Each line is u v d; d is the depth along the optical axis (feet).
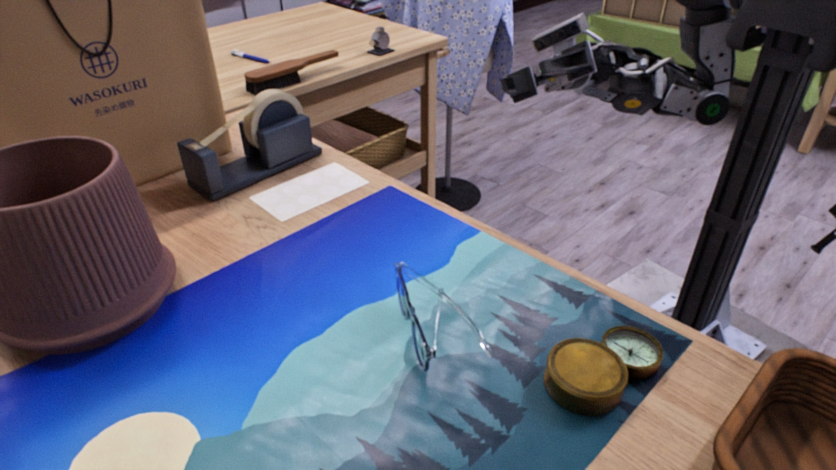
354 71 4.847
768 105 2.891
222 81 4.595
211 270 2.413
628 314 2.190
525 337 2.094
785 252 7.428
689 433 1.770
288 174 3.061
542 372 1.962
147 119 2.850
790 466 1.650
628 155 9.563
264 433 1.769
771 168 3.116
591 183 8.837
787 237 7.692
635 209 8.249
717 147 9.787
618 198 8.488
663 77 3.238
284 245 2.548
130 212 2.006
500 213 8.174
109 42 2.581
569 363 1.869
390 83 5.346
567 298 2.263
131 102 2.766
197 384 1.924
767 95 2.878
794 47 2.729
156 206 2.812
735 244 3.338
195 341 2.082
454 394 1.888
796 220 8.015
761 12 2.674
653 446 1.734
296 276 2.376
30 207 1.734
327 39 5.457
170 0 2.700
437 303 2.239
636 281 4.546
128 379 1.942
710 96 3.217
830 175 9.016
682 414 1.827
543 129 10.366
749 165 3.075
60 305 1.900
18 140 2.491
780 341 4.023
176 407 1.850
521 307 2.222
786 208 8.261
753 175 3.078
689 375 1.954
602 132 10.262
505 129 10.370
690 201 8.417
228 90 4.443
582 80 3.040
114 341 2.083
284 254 2.496
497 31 7.052
